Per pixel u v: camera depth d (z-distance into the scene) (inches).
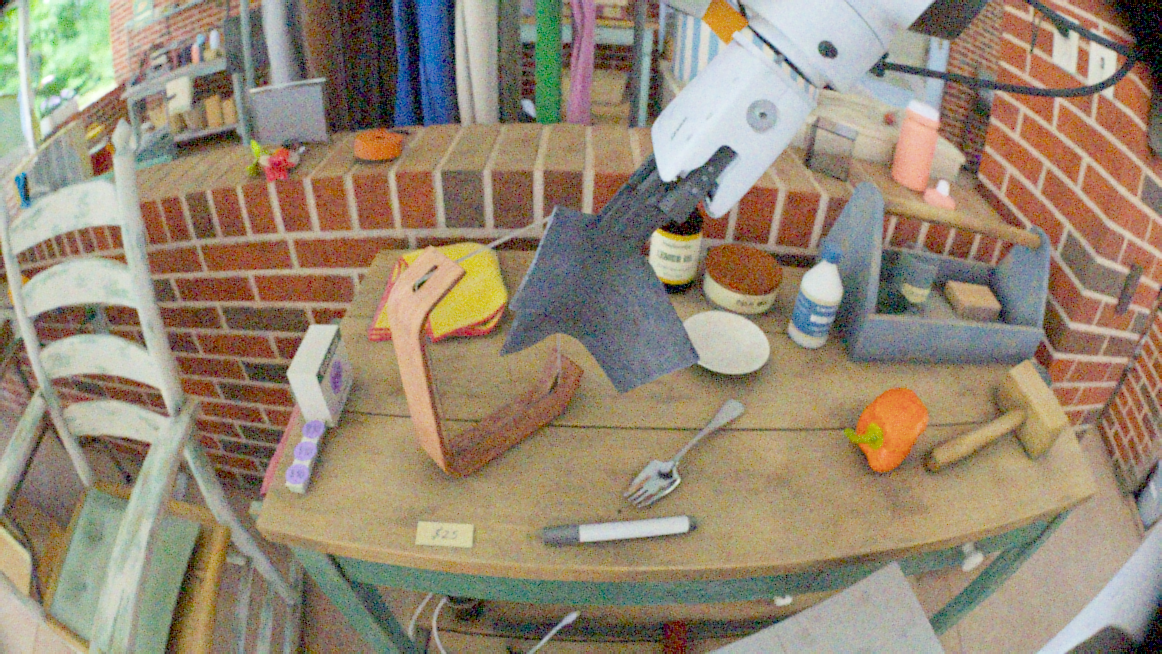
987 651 35.08
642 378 17.81
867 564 19.52
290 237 32.61
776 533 18.31
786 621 14.81
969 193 33.49
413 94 41.77
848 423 22.19
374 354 25.11
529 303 15.87
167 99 75.94
